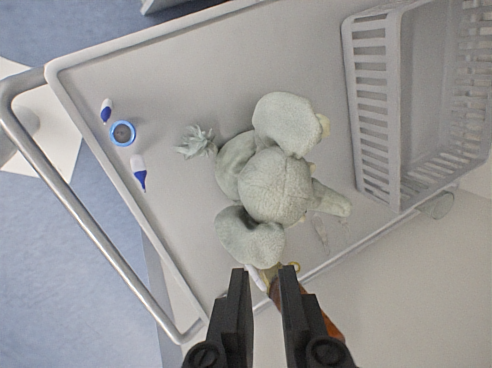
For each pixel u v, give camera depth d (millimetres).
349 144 560
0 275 1269
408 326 586
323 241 625
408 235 777
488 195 799
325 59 464
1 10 944
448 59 567
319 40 446
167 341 716
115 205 1358
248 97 435
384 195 541
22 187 1170
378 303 644
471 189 838
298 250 621
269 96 321
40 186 1195
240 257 314
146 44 351
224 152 426
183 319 759
